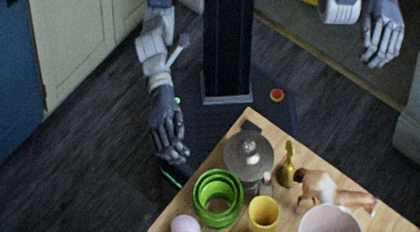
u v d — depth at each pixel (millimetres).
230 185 1804
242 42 2543
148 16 2043
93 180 2829
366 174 2850
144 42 1845
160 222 1814
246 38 2533
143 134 2952
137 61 3168
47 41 2728
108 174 2845
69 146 2918
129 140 2935
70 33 2832
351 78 3118
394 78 3123
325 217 1619
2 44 2533
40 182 2823
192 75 2773
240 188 1780
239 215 1827
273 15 3325
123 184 2820
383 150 2913
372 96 3067
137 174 2846
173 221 1761
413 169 2863
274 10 3343
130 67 3149
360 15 3330
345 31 3274
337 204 1705
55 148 2912
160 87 1796
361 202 1672
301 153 1931
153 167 2864
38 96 2807
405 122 2817
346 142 2935
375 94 3071
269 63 3165
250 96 2708
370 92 3079
